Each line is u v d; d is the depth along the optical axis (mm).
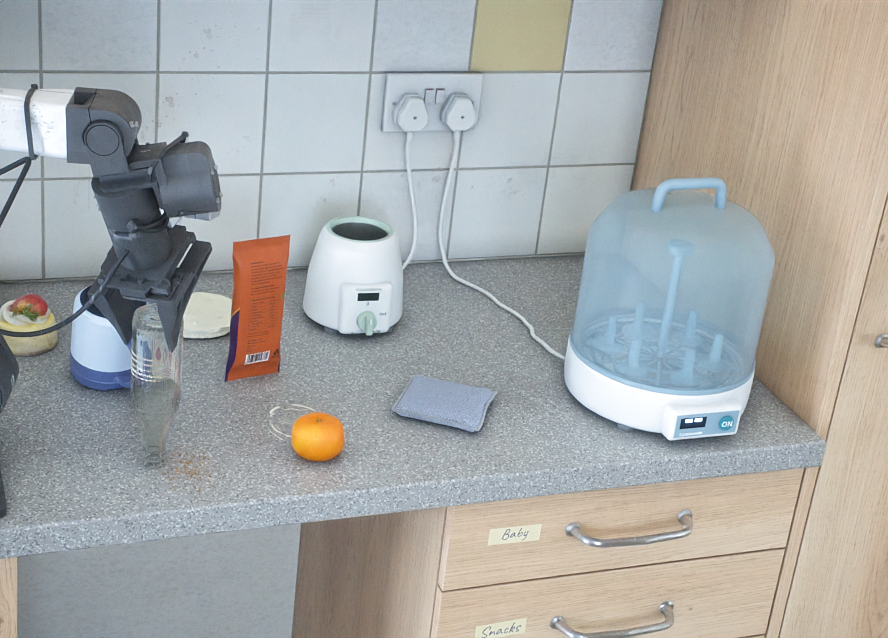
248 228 2270
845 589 2207
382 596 2168
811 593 2187
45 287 2181
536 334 2216
